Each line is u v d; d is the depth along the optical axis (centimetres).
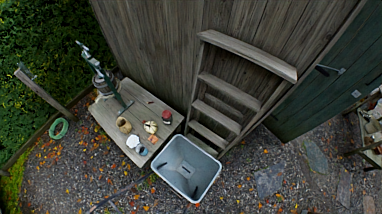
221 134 133.3
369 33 41.2
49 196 106.4
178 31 74.4
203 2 52.3
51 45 121.3
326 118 88.7
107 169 131.2
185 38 75.3
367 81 52.4
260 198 116.1
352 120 168.0
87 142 147.5
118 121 95.8
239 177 130.3
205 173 98.6
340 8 23.9
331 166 128.4
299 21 34.9
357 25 44.8
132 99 121.3
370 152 105.3
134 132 103.0
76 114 169.0
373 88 50.4
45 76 130.1
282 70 41.7
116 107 116.0
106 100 120.4
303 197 112.3
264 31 45.7
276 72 42.2
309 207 105.6
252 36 50.4
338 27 27.5
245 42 54.5
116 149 145.0
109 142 149.3
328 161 132.7
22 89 112.9
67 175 122.4
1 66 83.4
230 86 66.6
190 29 68.2
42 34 105.5
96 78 91.3
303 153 141.6
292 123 122.8
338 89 71.6
